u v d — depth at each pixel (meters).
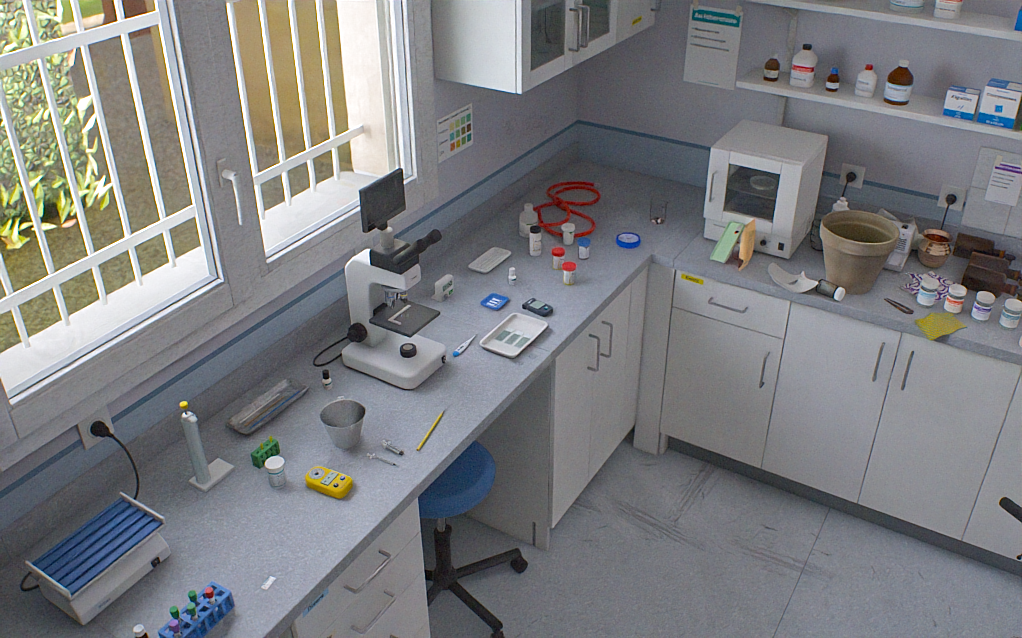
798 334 3.027
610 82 3.682
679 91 3.539
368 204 2.260
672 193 3.600
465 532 3.261
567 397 2.900
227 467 2.196
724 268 3.074
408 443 2.295
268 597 1.869
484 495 2.644
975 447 2.865
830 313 2.929
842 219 2.983
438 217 3.114
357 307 2.516
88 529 1.894
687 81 3.499
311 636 1.971
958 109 2.841
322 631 2.005
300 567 1.940
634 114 3.690
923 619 2.913
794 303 2.983
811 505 3.372
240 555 1.968
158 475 2.187
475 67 2.761
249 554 1.971
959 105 2.834
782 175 2.956
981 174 3.067
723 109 3.476
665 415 3.498
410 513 2.212
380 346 2.573
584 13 3.187
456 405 2.429
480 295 2.922
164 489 2.145
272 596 1.871
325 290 2.688
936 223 3.217
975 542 3.019
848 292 2.920
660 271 3.209
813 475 3.254
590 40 3.034
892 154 3.209
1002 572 3.078
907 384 2.895
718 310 3.153
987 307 2.743
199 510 2.086
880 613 2.937
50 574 1.777
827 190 3.401
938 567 3.103
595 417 3.180
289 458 2.244
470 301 2.890
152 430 2.212
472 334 2.726
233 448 2.276
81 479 2.057
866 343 2.908
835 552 3.170
